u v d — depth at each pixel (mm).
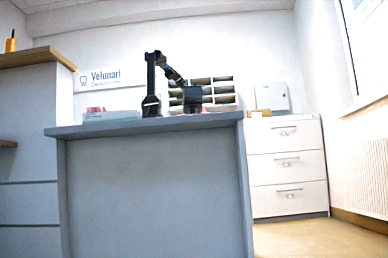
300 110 3574
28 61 1330
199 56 3717
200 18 3780
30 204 1288
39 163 1309
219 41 3728
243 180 1167
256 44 3700
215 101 3559
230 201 1336
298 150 3074
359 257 1542
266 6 3660
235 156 1359
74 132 1204
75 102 3729
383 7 1943
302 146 3077
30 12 3663
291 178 3044
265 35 3709
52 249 1259
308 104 3524
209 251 1314
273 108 3505
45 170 1304
